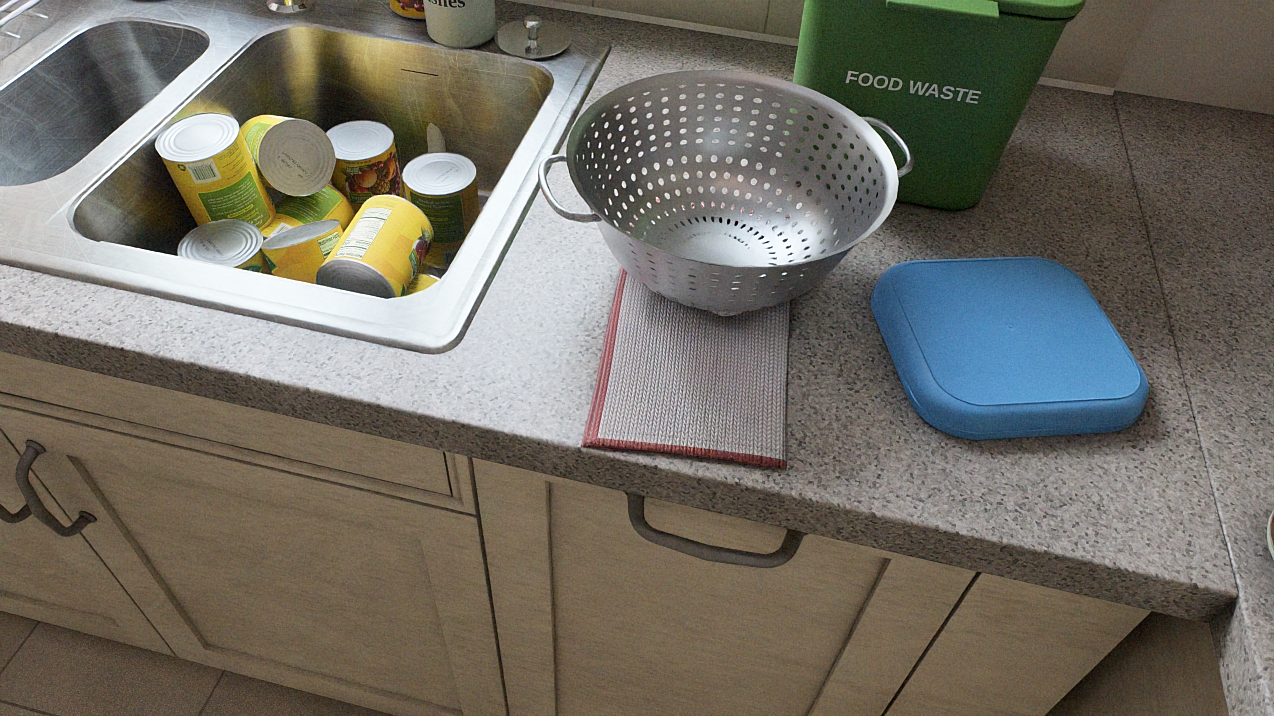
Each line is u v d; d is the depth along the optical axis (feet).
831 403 2.107
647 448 1.978
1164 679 2.265
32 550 3.655
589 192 2.197
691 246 2.394
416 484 2.516
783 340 2.232
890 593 2.337
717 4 3.245
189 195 2.769
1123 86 3.142
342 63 3.282
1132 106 3.086
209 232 2.790
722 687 3.053
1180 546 1.881
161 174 2.783
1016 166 2.808
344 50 3.243
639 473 1.991
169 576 3.509
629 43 3.229
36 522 3.360
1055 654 2.362
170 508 3.058
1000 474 1.988
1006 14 2.150
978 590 2.233
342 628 3.478
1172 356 2.265
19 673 4.559
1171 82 3.094
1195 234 2.612
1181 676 2.191
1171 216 2.666
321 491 2.665
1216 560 1.862
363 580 3.112
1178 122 3.029
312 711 4.494
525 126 3.276
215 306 2.223
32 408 2.715
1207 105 3.113
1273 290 2.457
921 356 2.114
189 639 3.916
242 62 3.079
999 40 2.211
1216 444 2.075
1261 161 2.889
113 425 2.674
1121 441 2.068
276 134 2.868
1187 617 1.899
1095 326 2.208
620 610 2.821
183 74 2.939
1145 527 1.910
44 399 2.667
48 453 2.912
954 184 2.548
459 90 3.244
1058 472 1.999
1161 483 1.991
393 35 3.176
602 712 3.472
